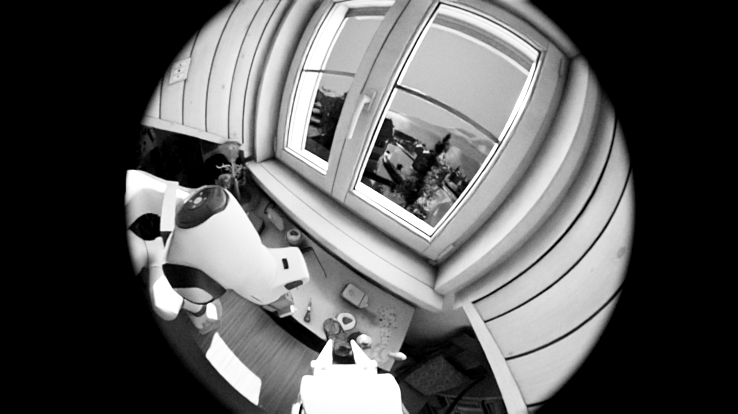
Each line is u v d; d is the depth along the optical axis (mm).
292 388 180
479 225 403
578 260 78
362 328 411
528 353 70
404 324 467
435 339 725
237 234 96
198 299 53
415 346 976
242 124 410
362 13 273
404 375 425
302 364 289
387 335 413
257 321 333
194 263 55
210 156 546
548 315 88
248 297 121
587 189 81
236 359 146
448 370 428
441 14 191
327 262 563
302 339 713
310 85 562
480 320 244
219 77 150
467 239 442
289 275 177
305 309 387
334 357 694
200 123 196
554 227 170
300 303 395
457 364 476
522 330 121
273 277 156
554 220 176
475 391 289
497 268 312
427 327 651
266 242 495
